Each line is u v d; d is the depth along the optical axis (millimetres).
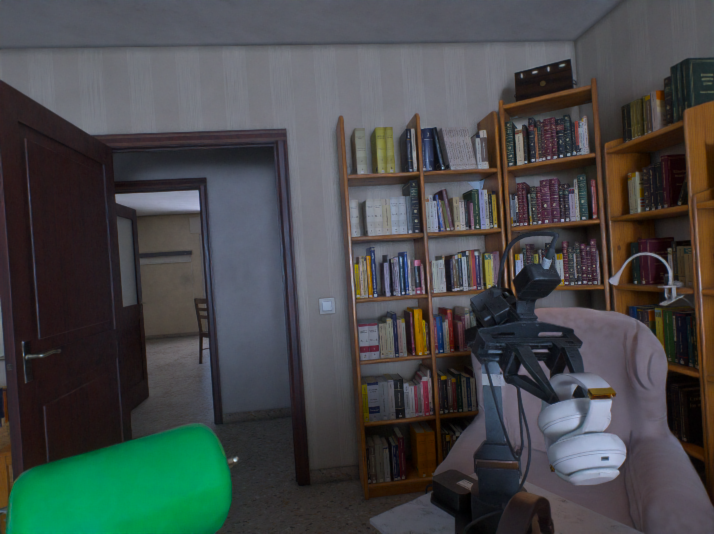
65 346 1896
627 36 2369
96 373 2171
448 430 2542
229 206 3805
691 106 1782
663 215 1996
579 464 458
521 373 1865
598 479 462
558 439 500
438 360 2717
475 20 2490
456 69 2734
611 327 1722
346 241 2461
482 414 1867
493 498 971
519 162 2459
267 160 3840
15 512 429
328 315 2645
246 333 3818
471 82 2744
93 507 447
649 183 2025
